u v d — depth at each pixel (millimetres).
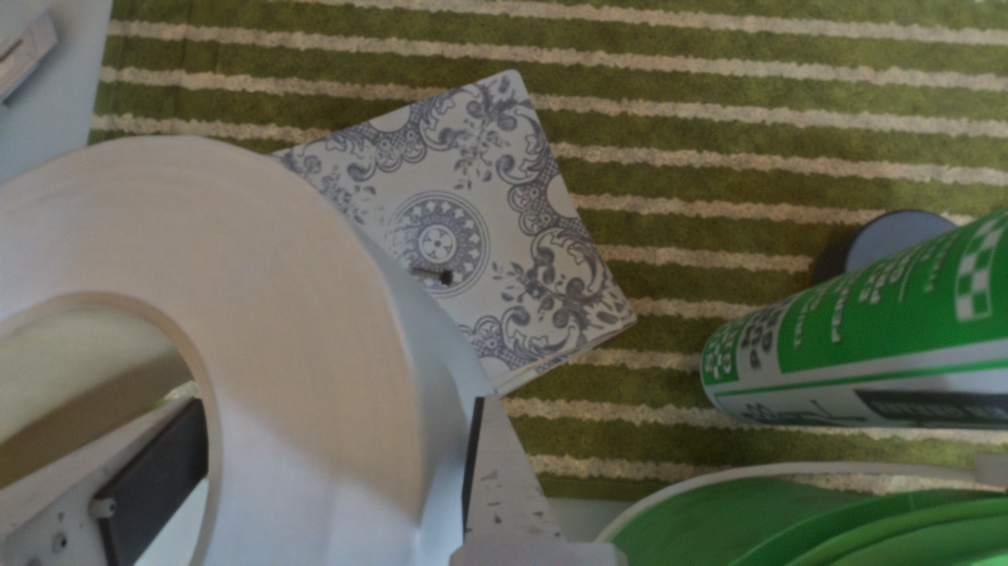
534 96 350
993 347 130
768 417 263
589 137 347
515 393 323
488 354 302
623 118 349
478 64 352
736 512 223
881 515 157
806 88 353
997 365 131
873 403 182
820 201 343
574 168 343
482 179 316
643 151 346
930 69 357
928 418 167
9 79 340
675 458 319
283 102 347
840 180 345
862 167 347
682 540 225
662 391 325
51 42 345
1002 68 357
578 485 316
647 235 338
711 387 299
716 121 349
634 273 335
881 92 354
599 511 319
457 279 308
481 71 352
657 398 324
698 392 325
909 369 158
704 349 311
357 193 314
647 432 321
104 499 99
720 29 359
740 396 270
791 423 254
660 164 345
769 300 334
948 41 360
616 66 354
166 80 348
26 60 342
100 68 348
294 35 353
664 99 351
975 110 353
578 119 348
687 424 322
